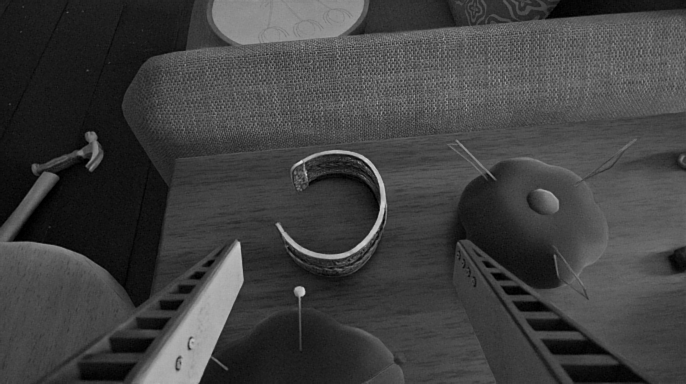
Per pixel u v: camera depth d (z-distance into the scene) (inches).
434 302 7.79
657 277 7.96
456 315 7.65
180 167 9.73
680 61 12.76
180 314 4.14
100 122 43.02
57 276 13.78
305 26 17.55
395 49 12.18
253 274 8.19
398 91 12.46
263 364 5.53
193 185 9.43
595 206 7.29
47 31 52.08
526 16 17.56
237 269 6.05
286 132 12.68
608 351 3.58
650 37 12.52
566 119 13.39
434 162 9.64
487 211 7.38
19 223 35.24
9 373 12.18
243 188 9.35
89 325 12.85
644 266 8.09
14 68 48.21
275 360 5.54
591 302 7.72
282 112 12.40
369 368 5.57
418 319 7.62
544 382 3.40
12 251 14.32
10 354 12.47
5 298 13.44
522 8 17.42
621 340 7.33
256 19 17.91
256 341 5.85
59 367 3.36
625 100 13.05
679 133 9.95
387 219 8.82
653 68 12.75
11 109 44.42
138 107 12.42
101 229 35.87
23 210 35.73
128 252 34.57
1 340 12.71
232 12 18.24
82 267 13.92
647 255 8.22
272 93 12.26
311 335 5.79
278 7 18.38
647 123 10.16
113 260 34.20
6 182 38.94
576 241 6.88
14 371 12.20
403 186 9.28
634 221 8.65
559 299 7.77
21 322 12.99
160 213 36.63
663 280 7.93
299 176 8.77
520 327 3.97
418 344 7.38
